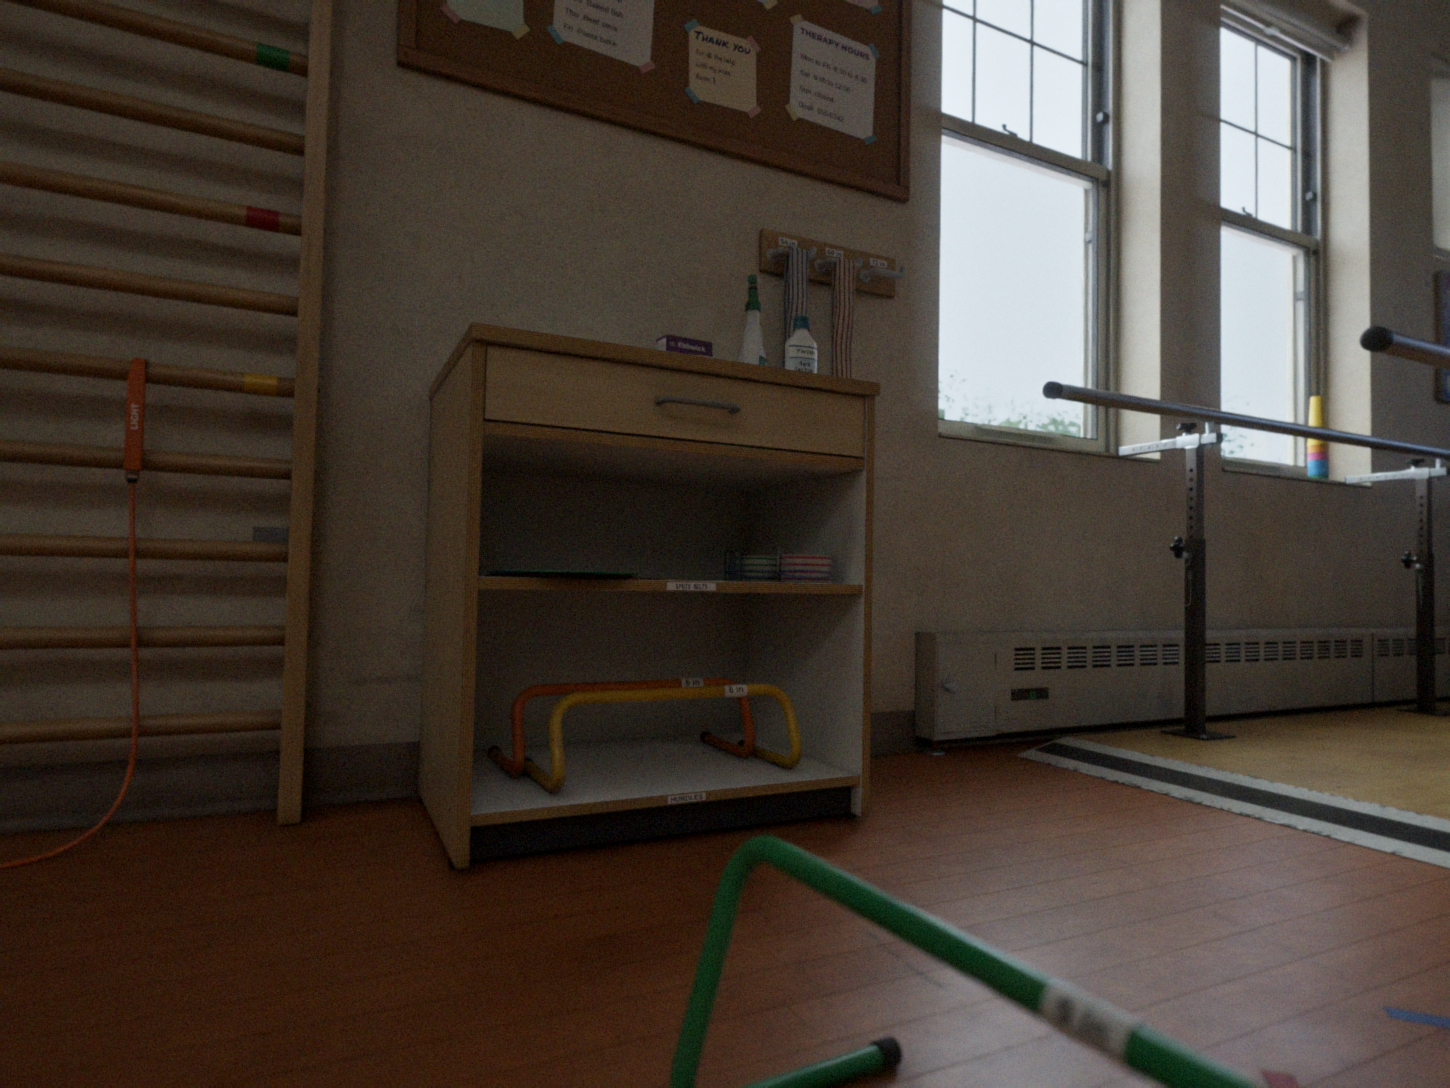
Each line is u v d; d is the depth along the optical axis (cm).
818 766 155.0
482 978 88.7
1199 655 223.6
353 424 158.5
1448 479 336.3
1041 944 100.0
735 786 138.7
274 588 152.0
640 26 185.0
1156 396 261.5
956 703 211.0
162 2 146.5
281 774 140.0
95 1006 81.5
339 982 87.2
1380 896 118.1
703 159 192.4
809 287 204.3
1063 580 240.0
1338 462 321.8
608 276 181.6
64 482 138.8
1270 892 118.8
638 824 133.3
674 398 130.7
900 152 215.3
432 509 155.0
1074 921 107.1
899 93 216.4
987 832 144.9
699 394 136.9
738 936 100.5
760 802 143.1
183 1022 78.9
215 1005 82.1
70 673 138.6
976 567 225.7
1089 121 279.3
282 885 113.8
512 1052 75.0
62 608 138.3
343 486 157.4
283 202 154.1
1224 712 258.0
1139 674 241.4
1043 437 260.7
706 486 184.4
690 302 190.1
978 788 176.2
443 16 166.5
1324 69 331.3
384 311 161.4
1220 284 274.9
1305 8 316.4
